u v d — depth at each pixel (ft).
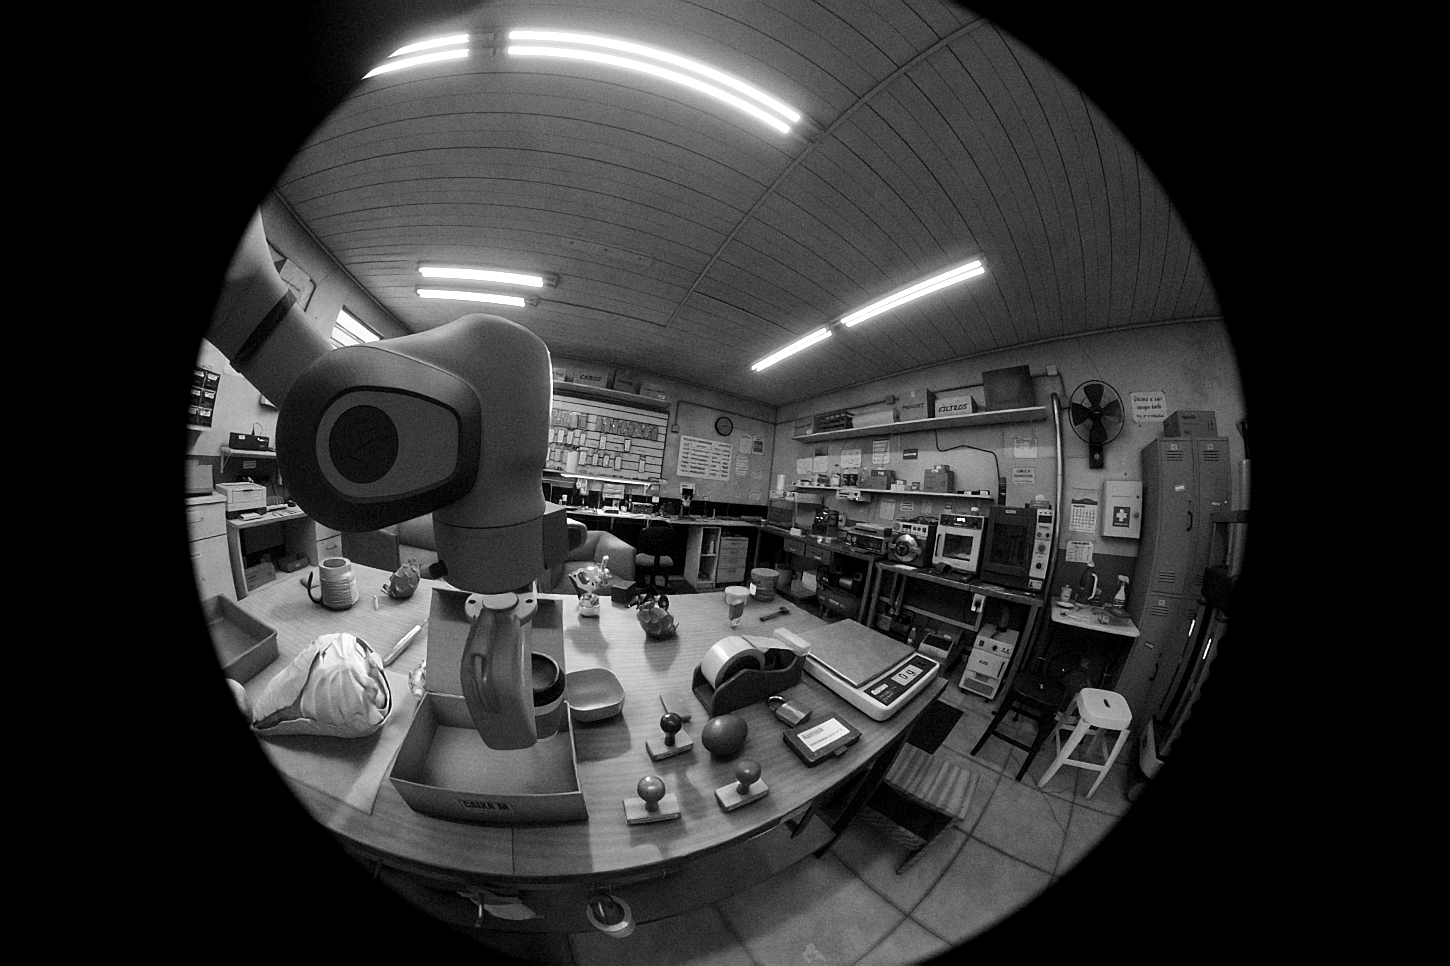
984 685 3.305
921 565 5.660
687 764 0.839
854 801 1.290
